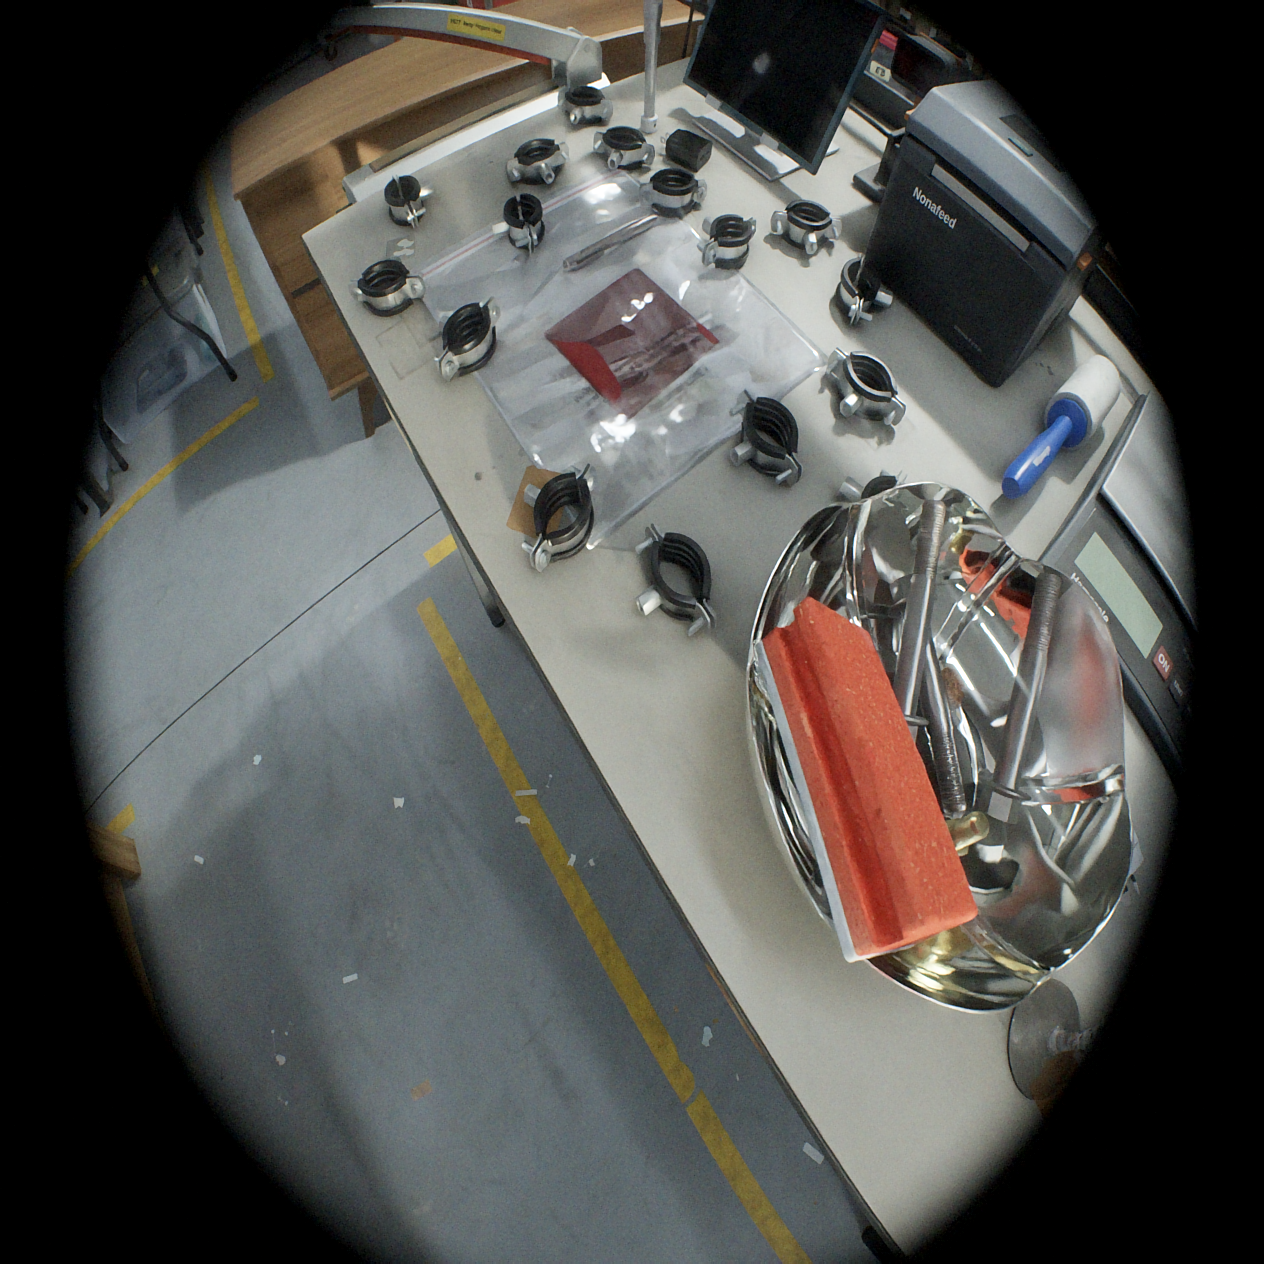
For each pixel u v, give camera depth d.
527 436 0.458
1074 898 0.263
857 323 0.521
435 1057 1.027
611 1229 0.919
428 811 1.210
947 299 0.488
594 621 0.395
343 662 1.339
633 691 0.376
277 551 1.458
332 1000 1.056
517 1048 1.040
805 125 0.566
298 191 1.039
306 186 1.042
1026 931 0.271
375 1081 1.003
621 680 0.379
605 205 0.585
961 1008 0.216
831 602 0.368
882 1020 0.301
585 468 0.415
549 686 0.376
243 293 1.894
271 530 1.483
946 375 0.498
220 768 1.229
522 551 0.416
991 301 0.450
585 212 0.580
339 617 1.385
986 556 0.340
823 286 0.540
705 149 0.606
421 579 1.429
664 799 0.349
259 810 1.196
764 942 0.319
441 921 1.126
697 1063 1.035
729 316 0.517
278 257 1.108
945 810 0.322
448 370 0.465
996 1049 0.292
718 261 0.540
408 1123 0.977
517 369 0.486
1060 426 0.436
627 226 0.552
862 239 0.576
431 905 1.137
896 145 0.578
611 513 0.430
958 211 0.435
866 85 0.692
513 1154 0.966
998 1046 0.292
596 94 0.651
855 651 0.289
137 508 1.518
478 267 0.542
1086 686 0.302
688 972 1.099
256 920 1.106
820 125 0.554
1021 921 0.278
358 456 1.581
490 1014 1.062
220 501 1.523
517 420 0.464
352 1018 1.046
